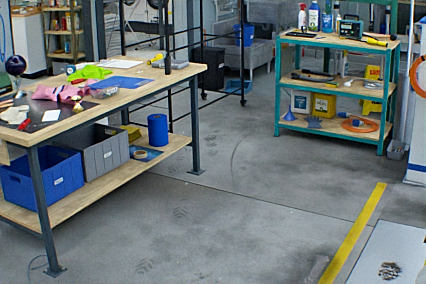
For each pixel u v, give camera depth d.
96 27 6.289
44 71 6.681
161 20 7.799
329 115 4.380
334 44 3.854
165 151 3.461
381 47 3.685
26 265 2.625
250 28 6.138
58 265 2.581
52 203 2.744
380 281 2.460
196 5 5.696
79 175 2.920
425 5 6.950
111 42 6.870
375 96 3.823
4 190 2.752
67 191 2.847
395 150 4.028
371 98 3.844
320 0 7.829
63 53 6.555
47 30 6.551
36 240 2.869
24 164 2.882
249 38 6.196
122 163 3.249
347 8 8.252
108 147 3.109
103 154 3.077
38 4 6.513
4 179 2.713
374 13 8.039
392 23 4.028
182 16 5.602
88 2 6.078
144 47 8.202
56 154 3.001
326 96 4.336
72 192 2.901
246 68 6.034
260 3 6.365
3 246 2.793
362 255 2.692
